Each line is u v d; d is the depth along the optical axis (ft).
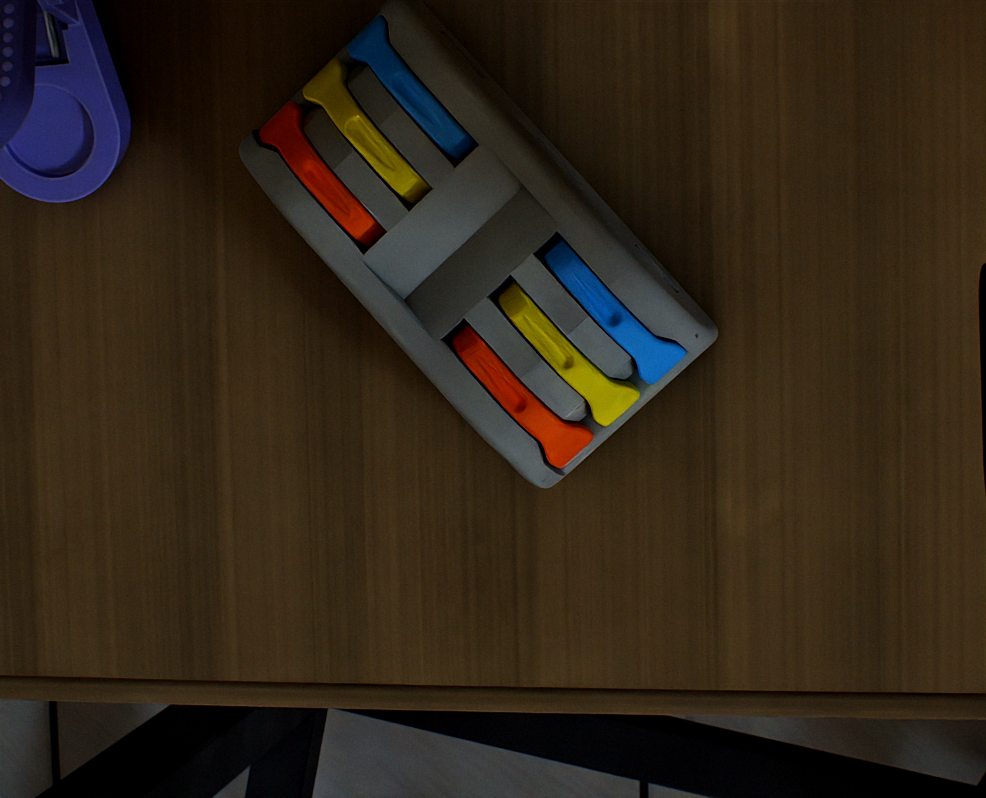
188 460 0.693
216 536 0.693
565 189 0.618
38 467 0.702
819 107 0.650
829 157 0.650
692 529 0.667
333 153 0.629
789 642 0.665
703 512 0.666
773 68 0.651
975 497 0.651
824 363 0.656
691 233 0.659
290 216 0.631
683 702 0.671
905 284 0.650
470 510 0.678
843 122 0.649
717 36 0.653
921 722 3.618
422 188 0.628
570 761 3.273
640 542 0.670
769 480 0.662
